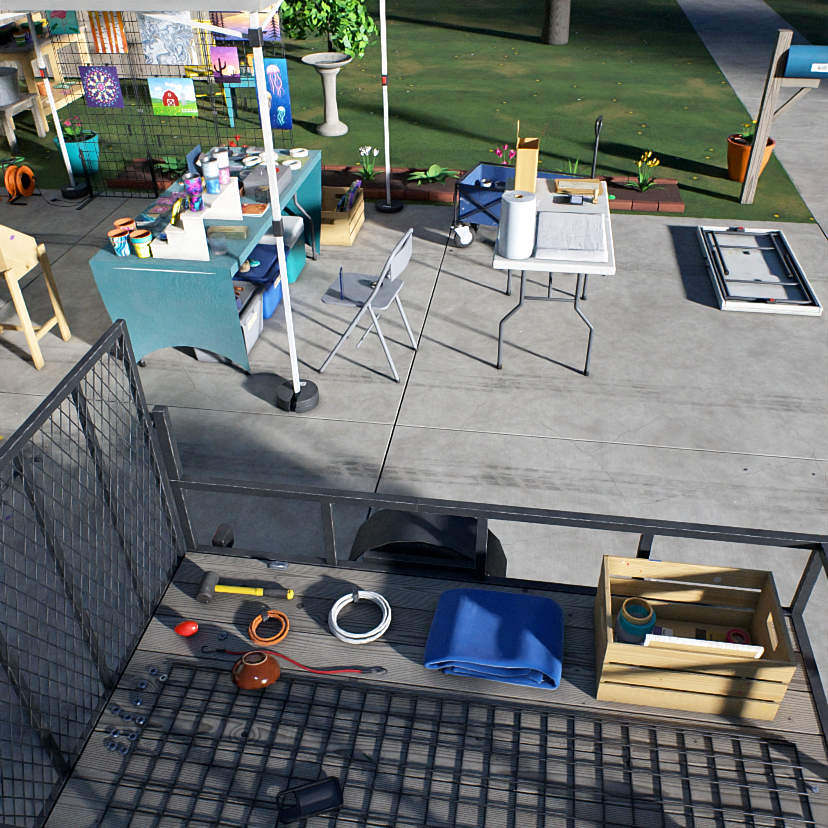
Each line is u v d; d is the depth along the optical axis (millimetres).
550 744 2252
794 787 2136
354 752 2242
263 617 2605
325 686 2403
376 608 2656
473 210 5645
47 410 1974
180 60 6008
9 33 8195
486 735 2278
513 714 2330
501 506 2555
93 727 2318
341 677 2441
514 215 3920
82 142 6544
